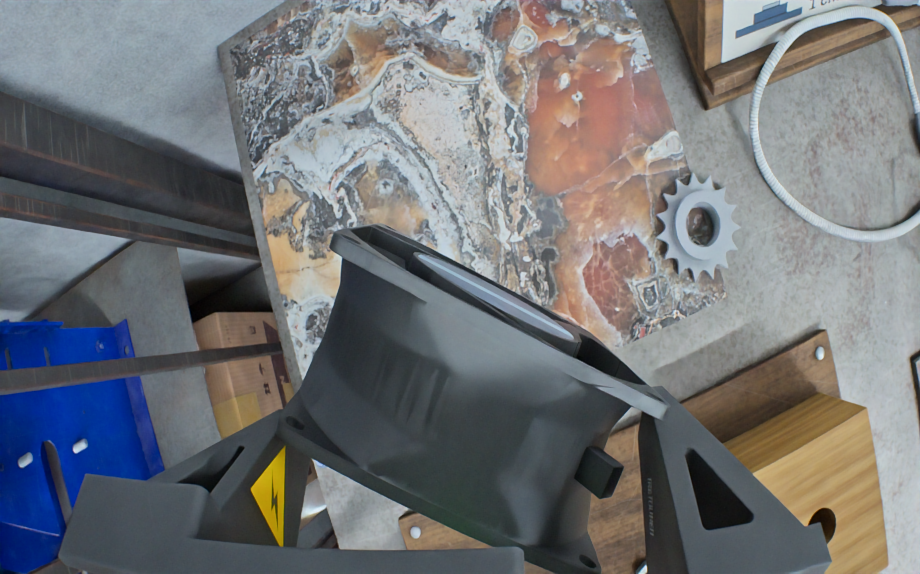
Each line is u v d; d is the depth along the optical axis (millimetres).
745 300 387
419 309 110
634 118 401
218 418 885
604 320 402
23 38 307
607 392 112
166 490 88
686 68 397
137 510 85
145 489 88
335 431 117
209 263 1019
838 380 373
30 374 305
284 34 447
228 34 455
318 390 125
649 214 399
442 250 422
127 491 88
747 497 104
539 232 411
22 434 492
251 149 449
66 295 742
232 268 1117
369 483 112
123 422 683
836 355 374
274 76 448
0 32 284
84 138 403
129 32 381
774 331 383
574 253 406
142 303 714
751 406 376
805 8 340
